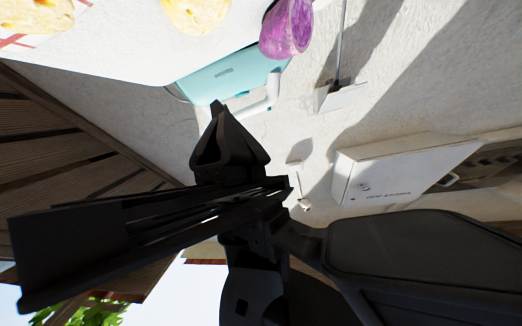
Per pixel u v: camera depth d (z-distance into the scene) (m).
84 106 0.393
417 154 0.348
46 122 0.343
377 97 0.349
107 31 0.095
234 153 0.062
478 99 0.345
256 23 0.143
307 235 0.060
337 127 0.423
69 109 0.390
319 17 0.243
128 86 0.346
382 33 0.257
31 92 0.335
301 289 0.089
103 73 0.140
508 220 1.015
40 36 0.082
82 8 0.075
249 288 0.064
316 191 0.751
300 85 0.332
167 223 0.058
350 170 0.434
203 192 0.057
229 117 0.084
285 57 0.156
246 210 0.064
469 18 0.239
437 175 0.416
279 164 0.575
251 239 0.067
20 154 0.294
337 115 0.391
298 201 0.839
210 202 0.092
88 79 0.336
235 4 0.109
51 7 0.059
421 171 0.403
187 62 0.175
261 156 0.083
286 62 0.238
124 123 0.435
